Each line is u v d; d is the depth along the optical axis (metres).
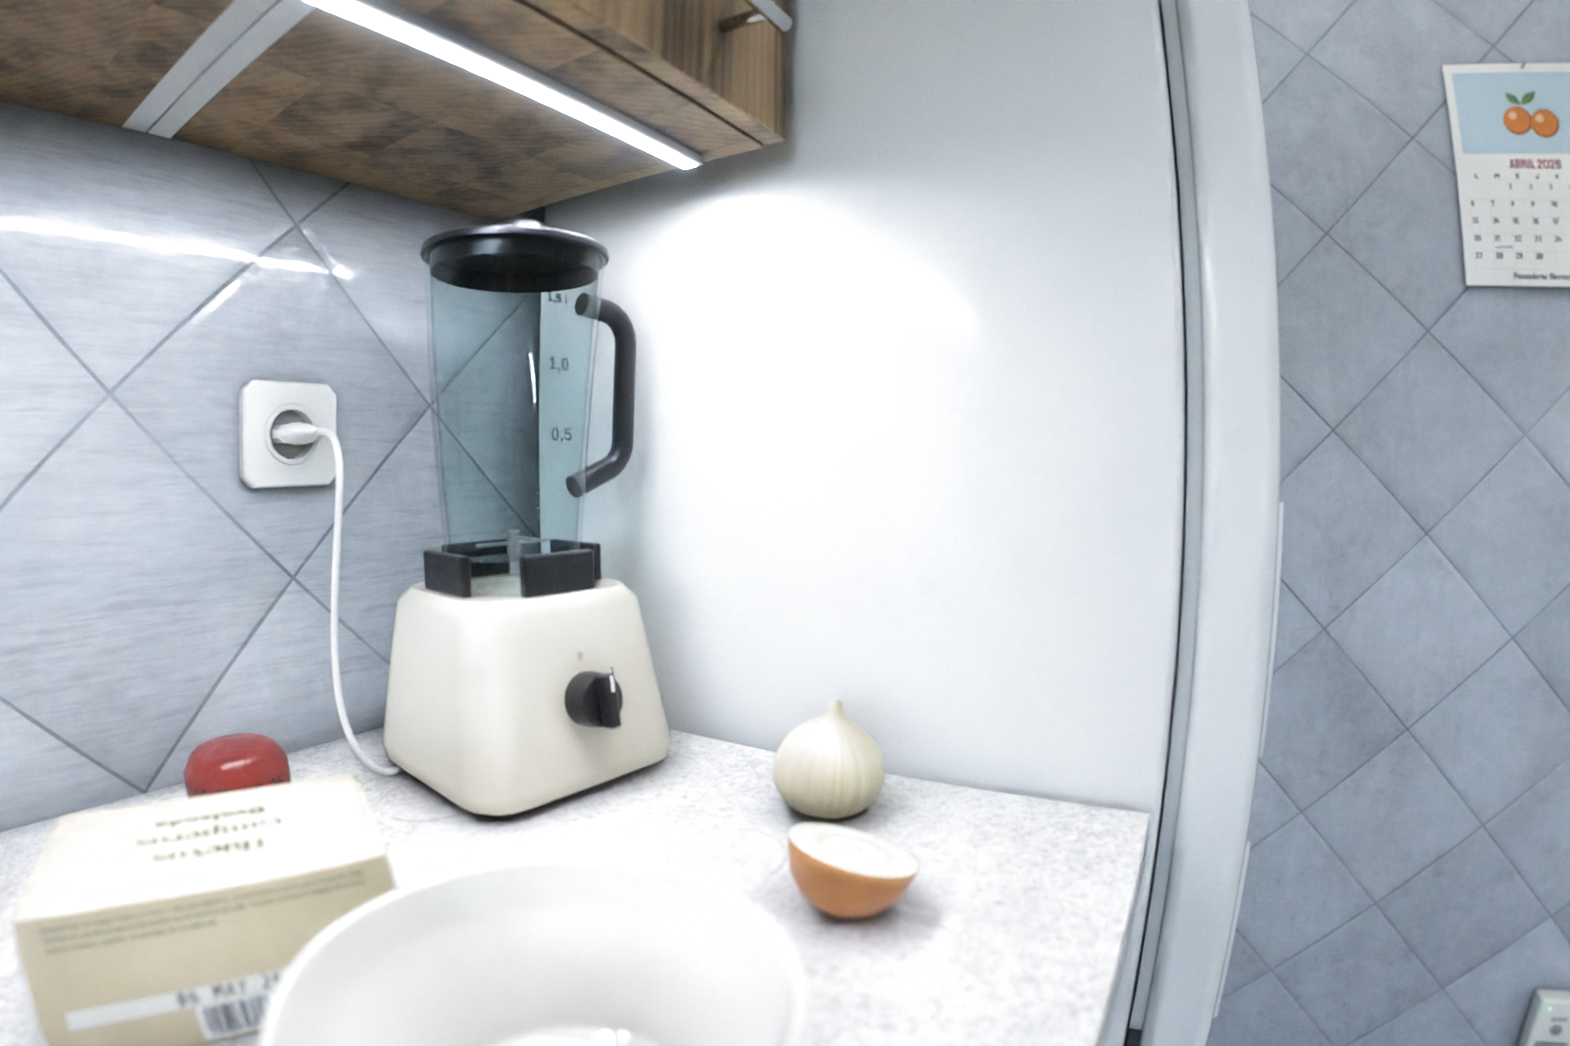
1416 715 0.919
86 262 0.390
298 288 0.538
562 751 0.490
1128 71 0.467
